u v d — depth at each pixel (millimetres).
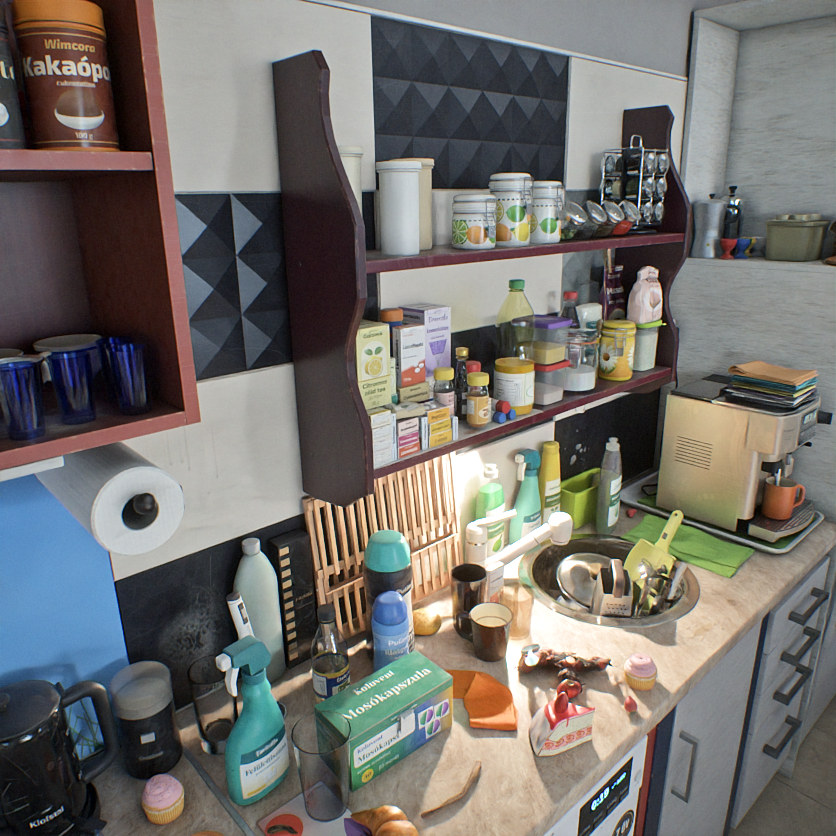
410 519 1500
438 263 1145
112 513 750
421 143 1325
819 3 1712
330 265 1075
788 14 1820
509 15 1412
